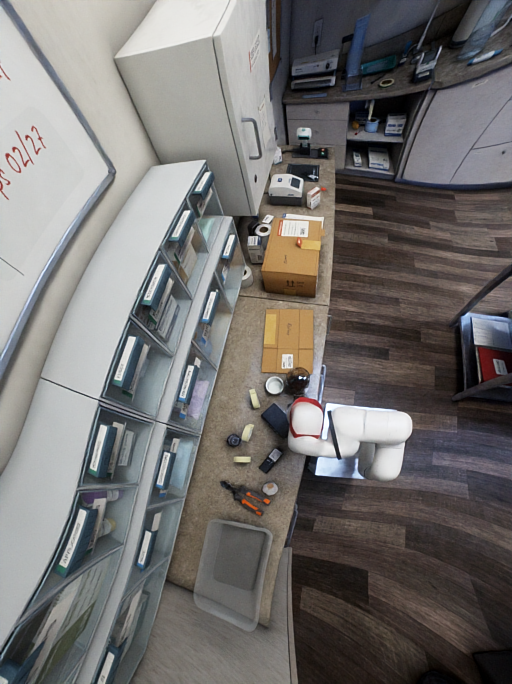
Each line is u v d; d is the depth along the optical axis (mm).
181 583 772
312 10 1970
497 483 1384
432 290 2014
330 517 1508
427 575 1277
